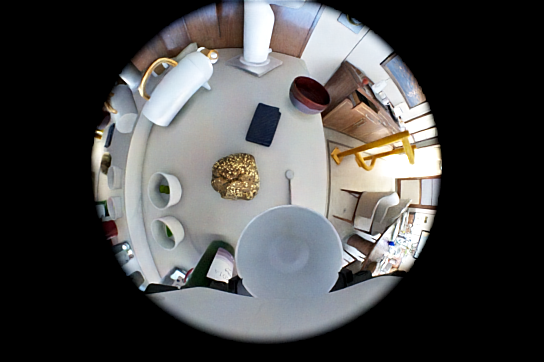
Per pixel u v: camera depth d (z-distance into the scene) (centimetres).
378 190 157.3
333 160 135.7
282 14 12.0
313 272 6.1
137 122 13.4
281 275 7.4
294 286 5.3
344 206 132.1
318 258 7.1
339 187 133.1
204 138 22.4
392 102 65.9
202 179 21.4
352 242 111.0
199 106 22.8
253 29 12.6
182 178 20.4
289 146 25.7
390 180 178.2
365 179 148.2
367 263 48.5
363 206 81.8
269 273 7.3
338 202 130.5
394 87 44.2
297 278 6.4
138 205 15.2
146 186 17.7
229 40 24.0
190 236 19.0
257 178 21.1
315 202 25.3
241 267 6.1
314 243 8.7
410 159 39.2
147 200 17.3
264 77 27.4
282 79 28.5
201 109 22.9
